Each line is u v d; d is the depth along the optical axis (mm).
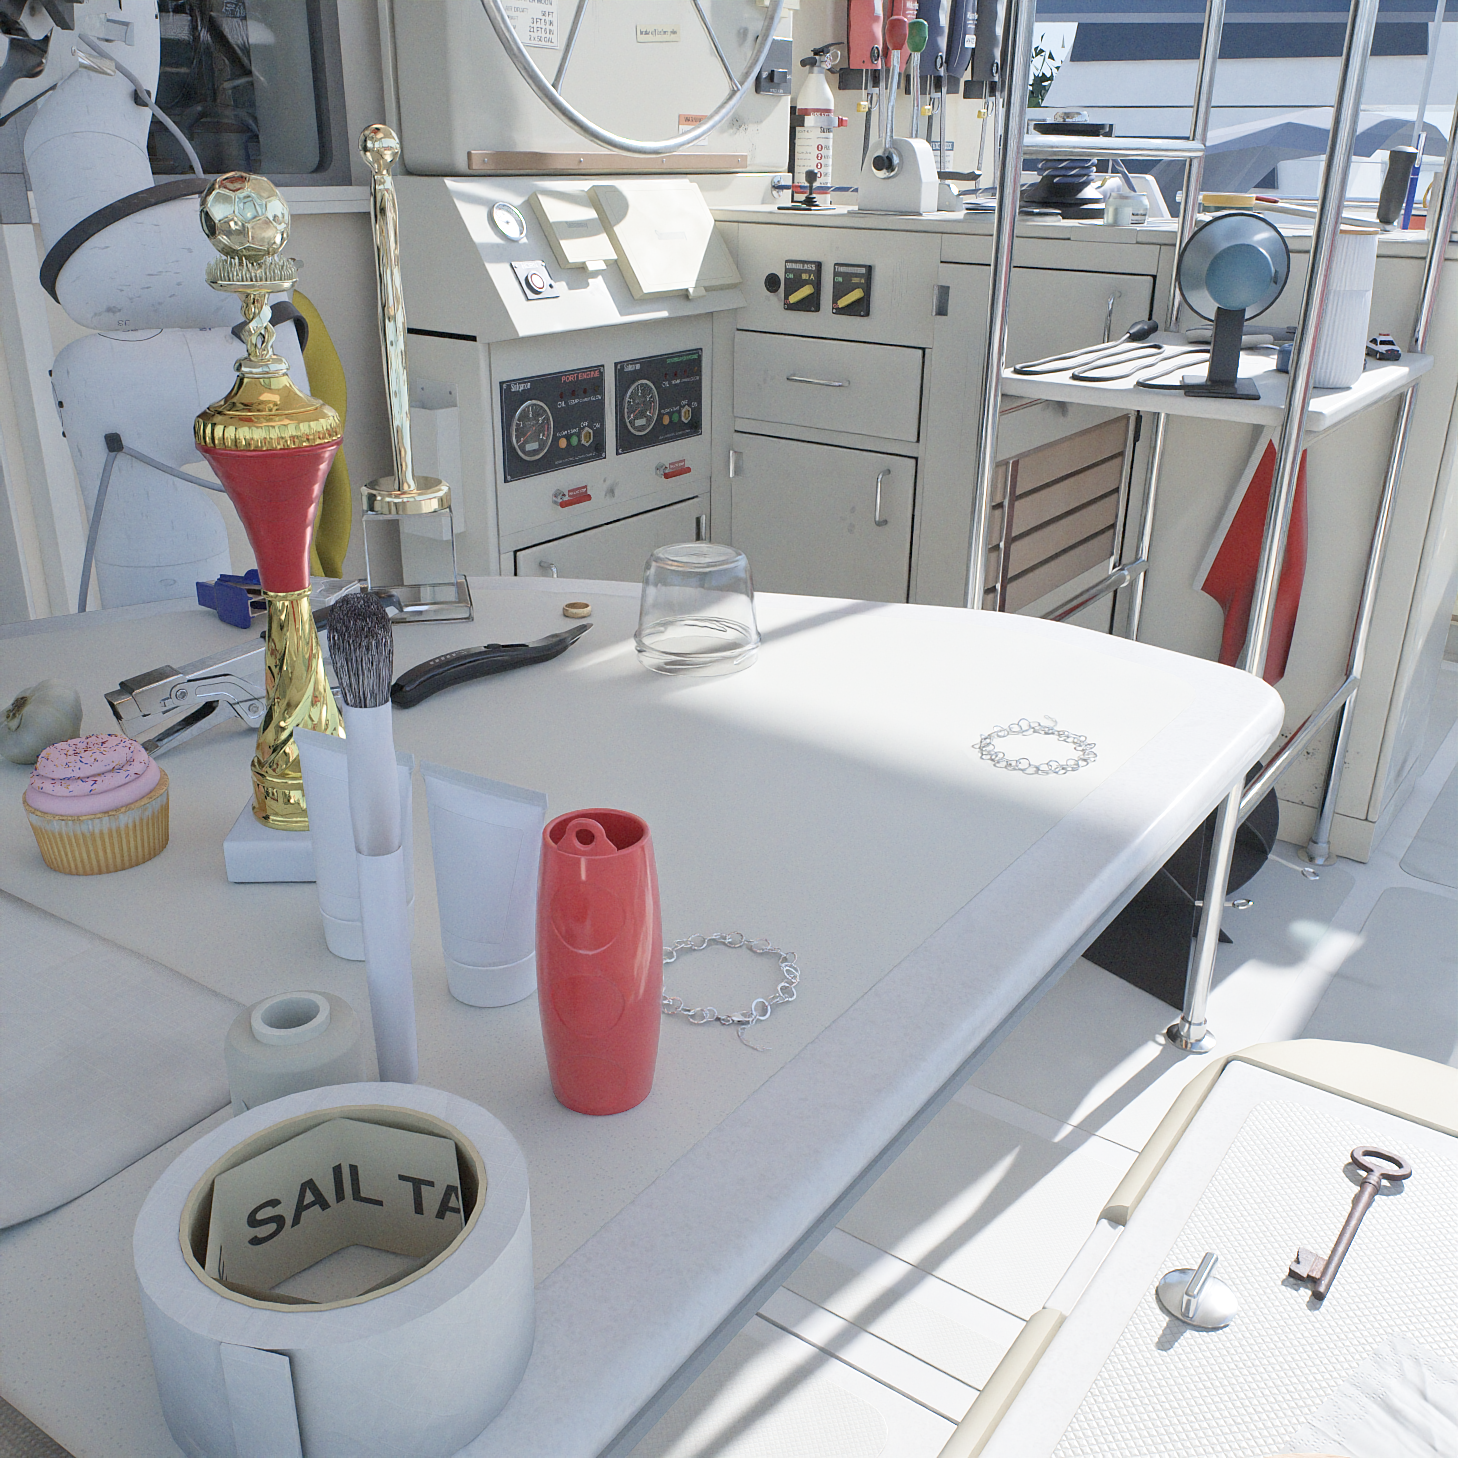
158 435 988
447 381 2205
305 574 601
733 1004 542
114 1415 364
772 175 2748
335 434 578
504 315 2095
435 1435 349
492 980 532
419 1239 412
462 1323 344
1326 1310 759
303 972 558
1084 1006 1825
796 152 3018
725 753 766
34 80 652
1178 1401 702
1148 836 687
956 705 837
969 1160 1544
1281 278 1562
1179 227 2039
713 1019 532
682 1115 480
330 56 2103
